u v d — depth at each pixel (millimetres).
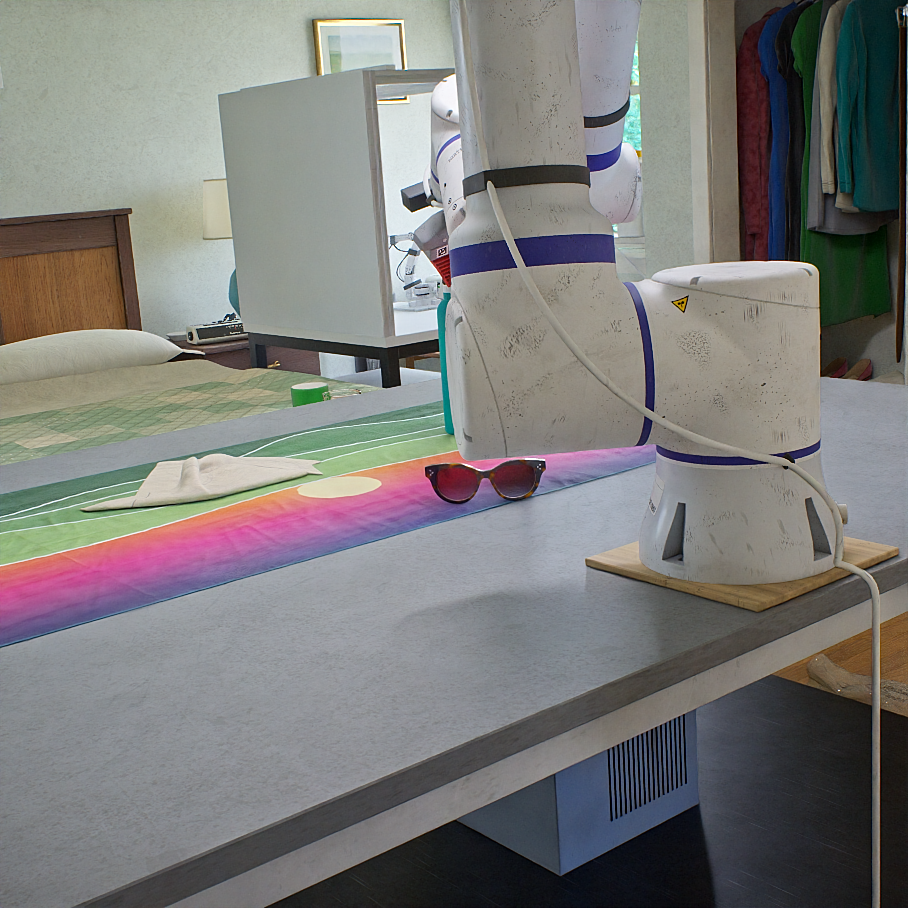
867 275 4290
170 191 5042
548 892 1821
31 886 810
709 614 1190
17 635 1264
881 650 3178
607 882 1836
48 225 4703
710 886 1808
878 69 3909
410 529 1529
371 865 1924
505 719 1000
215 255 5192
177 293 5115
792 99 4004
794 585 1225
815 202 3961
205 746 991
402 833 950
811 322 1231
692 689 1136
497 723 994
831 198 4001
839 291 4179
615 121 1564
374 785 915
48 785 945
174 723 1036
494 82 1202
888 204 3995
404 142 5661
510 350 1193
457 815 982
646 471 1724
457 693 1055
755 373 1213
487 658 1124
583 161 1234
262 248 4396
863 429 1875
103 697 1099
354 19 5402
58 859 841
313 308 4220
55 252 4741
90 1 4760
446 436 2024
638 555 1347
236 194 4463
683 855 1891
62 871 826
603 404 1207
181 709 1063
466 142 1235
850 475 1632
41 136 4717
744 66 4052
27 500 1805
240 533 1562
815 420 1257
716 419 1229
